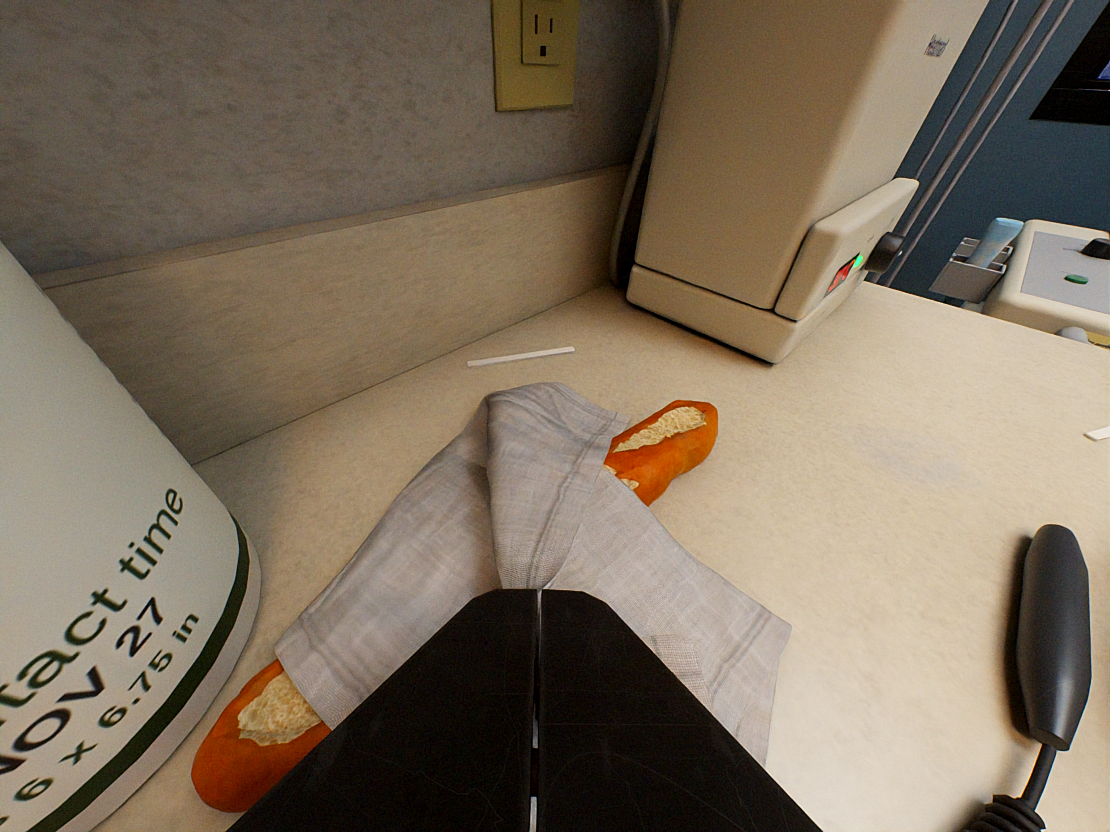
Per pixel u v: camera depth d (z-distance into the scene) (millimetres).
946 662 149
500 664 69
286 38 171
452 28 212
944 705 139
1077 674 133
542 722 57
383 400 254
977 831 109
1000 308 513
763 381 280
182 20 150
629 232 381
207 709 133
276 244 188
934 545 186
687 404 221
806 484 211
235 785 104
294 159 193
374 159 217
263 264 188
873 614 161
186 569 119
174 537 116
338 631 128
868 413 256
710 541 184
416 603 133
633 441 199
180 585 116
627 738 55
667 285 318
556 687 64
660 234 303
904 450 232
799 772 124
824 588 169
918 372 293
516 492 147
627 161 360
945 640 154
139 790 118
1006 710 138
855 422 249
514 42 234
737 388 273
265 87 174
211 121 168
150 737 113
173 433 196
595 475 159
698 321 313
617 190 339
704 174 262
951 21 231
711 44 228
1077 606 150
